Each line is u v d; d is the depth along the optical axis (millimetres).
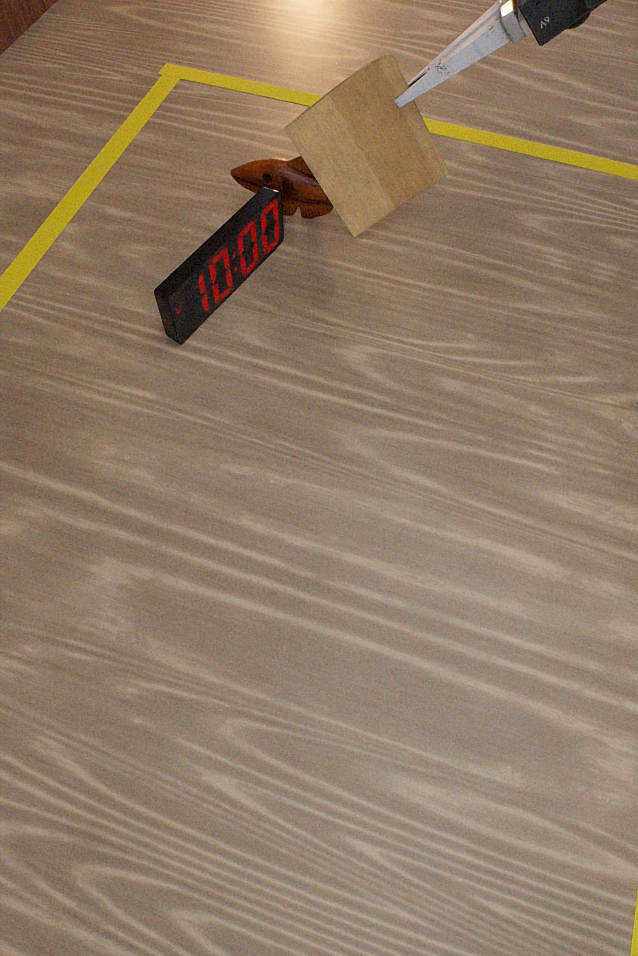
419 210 685
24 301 626
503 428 557
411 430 556
